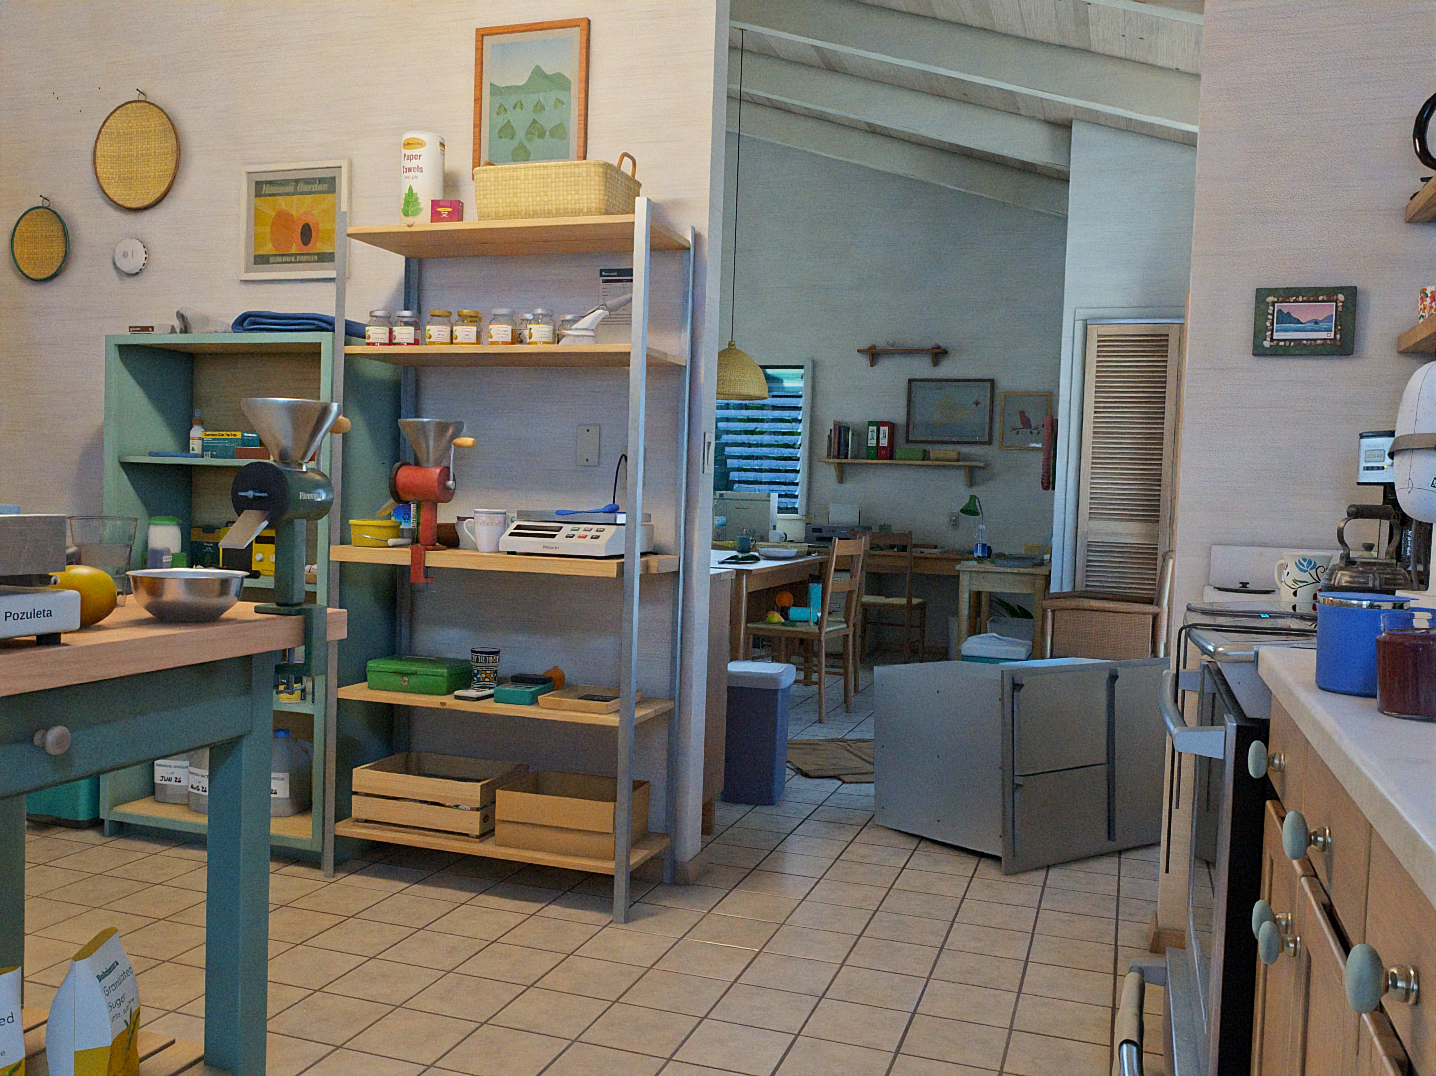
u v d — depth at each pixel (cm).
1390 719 111.9
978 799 375.6
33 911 304.8
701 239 336.9
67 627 140.4
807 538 854.7
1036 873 364.6
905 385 869.6
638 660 347.0
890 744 408.2
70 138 407.1
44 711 144.3
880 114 680.8
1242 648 169.2
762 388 657.5
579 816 318.0
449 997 262.5
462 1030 246.9
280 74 379.5
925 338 864.0
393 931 299.7
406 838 330.4
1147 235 622.5
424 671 334.3
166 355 381.5
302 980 268.7
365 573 355.0
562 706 318.0
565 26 345.4
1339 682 126.2
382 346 327.8
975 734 376.7
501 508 359.5
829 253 884.3
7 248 417.5
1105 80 527.2
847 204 878.8
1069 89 532.1
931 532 867.1
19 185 414.8
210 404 391.0
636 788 341.2
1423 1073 78.0
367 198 370.8
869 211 873.9
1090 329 628.4
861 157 807.6
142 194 397.3
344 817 351.0
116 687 154.5
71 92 406.3
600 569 304.0
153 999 256.4
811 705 641.7
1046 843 368.1
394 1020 250.4
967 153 777.9
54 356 412.3
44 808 379.4
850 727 584.4
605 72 344.4
